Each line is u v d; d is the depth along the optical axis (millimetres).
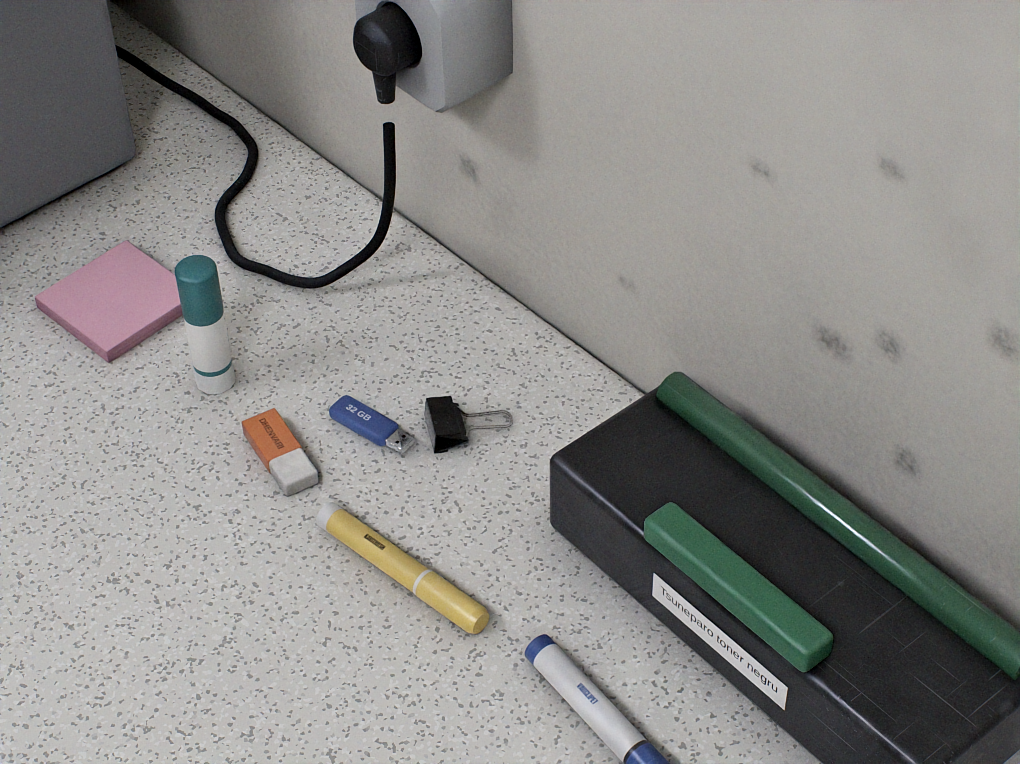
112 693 1042
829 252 1006
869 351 1022
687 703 1031
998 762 987
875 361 1022
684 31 1005
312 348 1226
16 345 1234
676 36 1012
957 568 1059
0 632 1073
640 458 1071
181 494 1142
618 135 1097
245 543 1114
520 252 1245
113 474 1154
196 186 1342
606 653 1055
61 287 1256
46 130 1283
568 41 1088
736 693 1035
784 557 1020
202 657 1058
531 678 1044
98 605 1085
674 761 1005
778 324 1071
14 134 1266
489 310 1248
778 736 1015
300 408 1190
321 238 1301
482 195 1245
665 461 1070
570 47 1089
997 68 852
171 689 1043
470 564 1100
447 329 1236
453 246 1309
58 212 1325
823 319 1038
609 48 1062
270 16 1342
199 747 1017
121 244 1285
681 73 1025
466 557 1104
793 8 933
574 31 1079
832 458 1096
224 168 1355
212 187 1341
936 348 979
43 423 1185
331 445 1167
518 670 1048
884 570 1004
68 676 1051
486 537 1114
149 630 1072
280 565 1102
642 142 1083
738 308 1093
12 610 1083
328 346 1227
